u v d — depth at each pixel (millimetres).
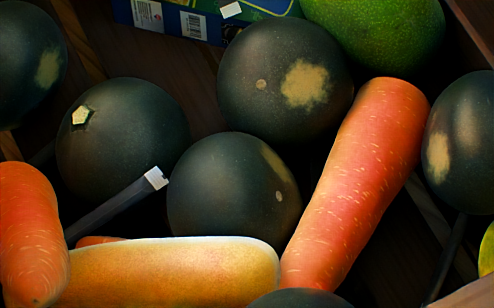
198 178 648
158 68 771
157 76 769
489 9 686
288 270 627
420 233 714
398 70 729
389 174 672
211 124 752
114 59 775
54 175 737
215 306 617
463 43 741
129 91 686
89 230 685
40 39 701
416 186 797
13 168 678
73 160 683
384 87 706
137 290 628
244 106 694
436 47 732
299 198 679
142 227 720
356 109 700
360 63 728
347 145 679
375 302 695
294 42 688
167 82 766
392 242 712
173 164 686
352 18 708
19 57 690
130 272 629
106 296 636
